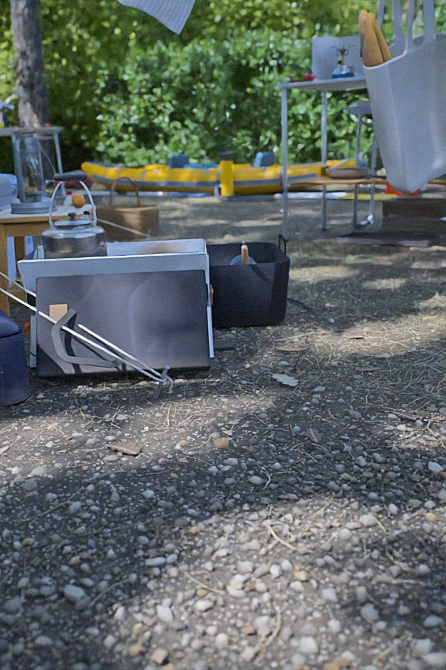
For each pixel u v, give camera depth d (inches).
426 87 87.01
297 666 27.42
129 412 54.10
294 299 87.46
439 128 89.59
